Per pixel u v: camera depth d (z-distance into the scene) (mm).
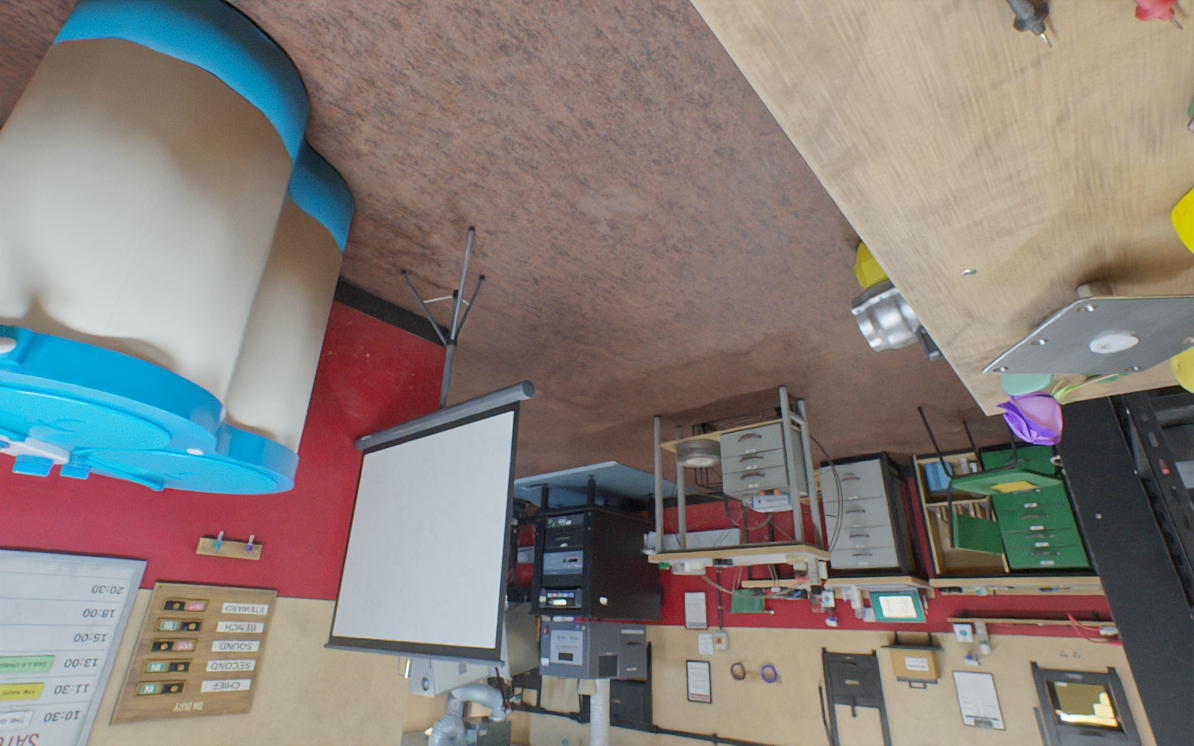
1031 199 522
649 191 1810
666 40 1343
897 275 638
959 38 386
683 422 3773
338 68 1442
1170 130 450
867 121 450
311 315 1603
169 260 1075
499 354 2932
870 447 4130
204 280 1127
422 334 2578
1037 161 481
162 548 1685
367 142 1663
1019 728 3621
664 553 3309
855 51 397
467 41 1363
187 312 1088
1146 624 1446
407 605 1696
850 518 4184
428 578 1672
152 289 1041
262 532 1894
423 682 5313
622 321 2576
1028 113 438
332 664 1952
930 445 4042
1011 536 3719
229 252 1191
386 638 1712
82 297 964
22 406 1002
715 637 5026
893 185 512
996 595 3812
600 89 1473
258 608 1815
